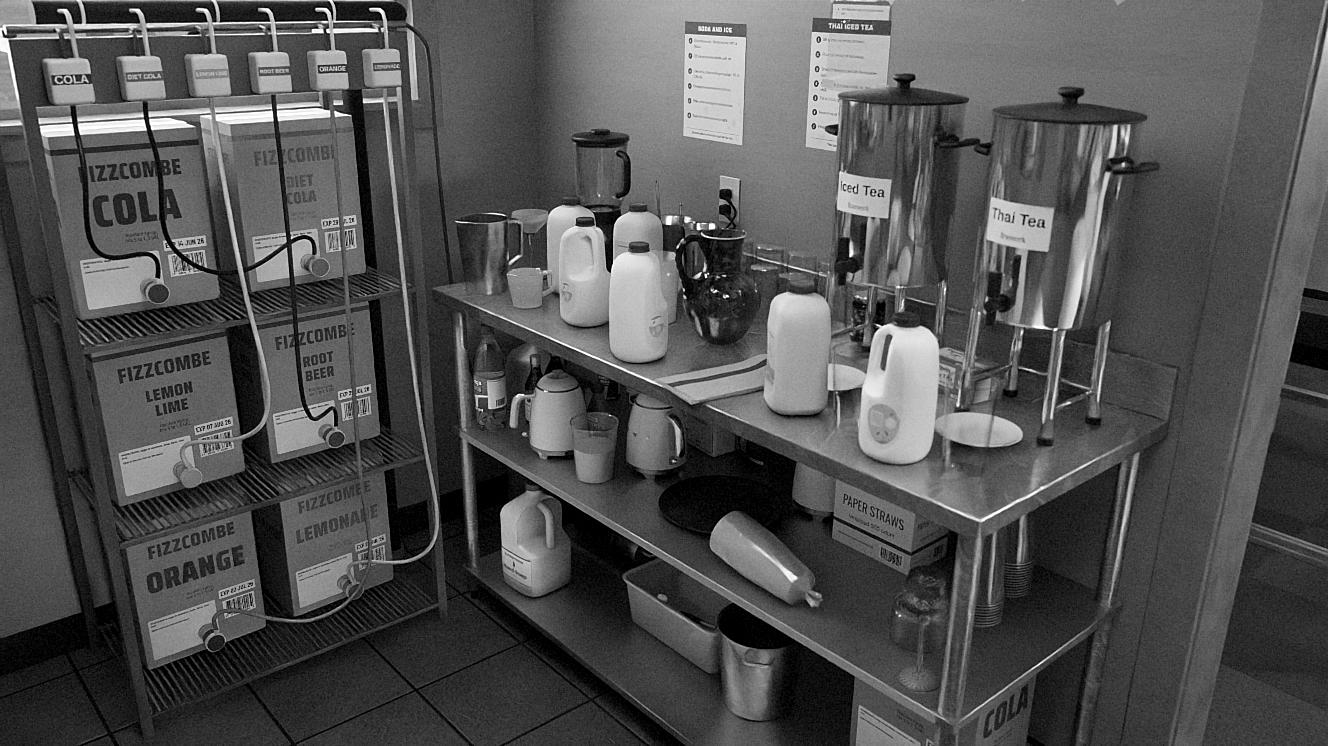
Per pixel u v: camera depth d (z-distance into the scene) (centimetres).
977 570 159.9
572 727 244.2
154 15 205.5
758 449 252.2
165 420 239.5
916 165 186.8
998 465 169.5
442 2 289.4
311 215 249.3
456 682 259.5
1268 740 242.5
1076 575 210.7
